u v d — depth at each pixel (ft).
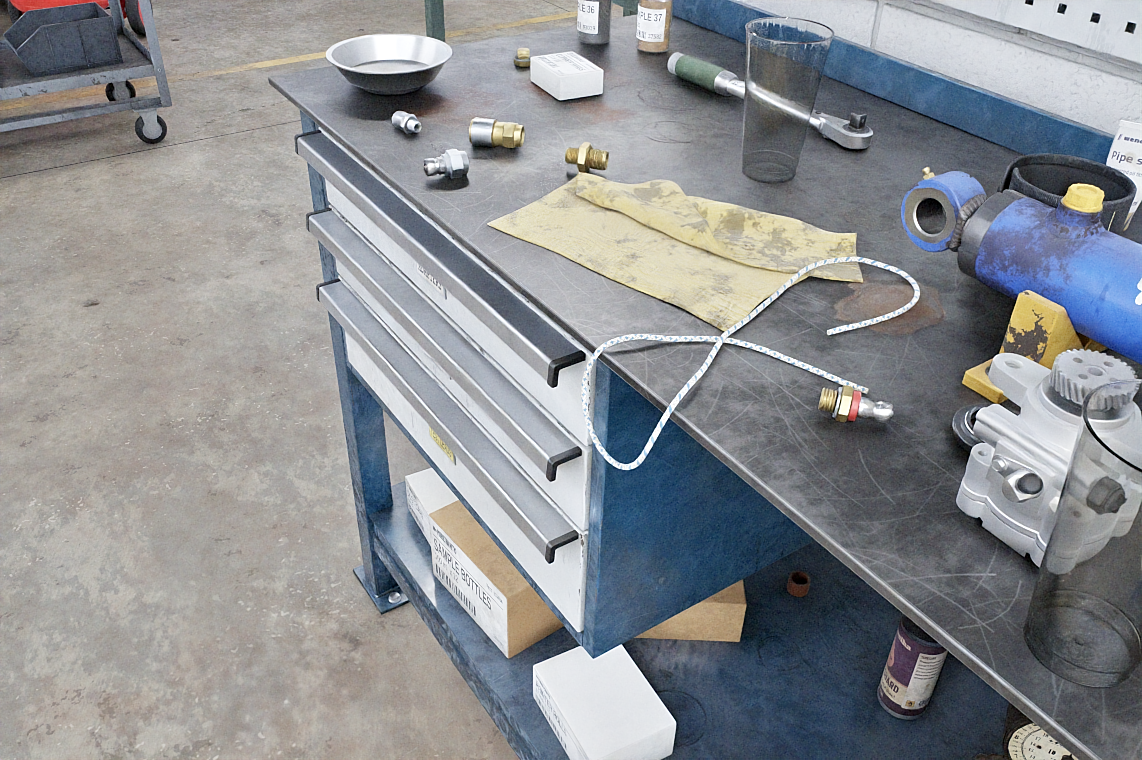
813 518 1.978
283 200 9.769
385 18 14.940
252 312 8.066
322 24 14.604
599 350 2.439
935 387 2.359
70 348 7.576
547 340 2.704
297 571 5.773
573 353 2.649
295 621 5.471
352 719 4.971
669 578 3.304
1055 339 2.302
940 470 2.110
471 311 2.931
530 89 3.972
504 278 2.773
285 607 5.550
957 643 1.731
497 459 3.321
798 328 2.558
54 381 7.225
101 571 5.733
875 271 2.817
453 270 3.005
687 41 4.553
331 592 5.649
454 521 4.629
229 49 13.543
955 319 2.615
